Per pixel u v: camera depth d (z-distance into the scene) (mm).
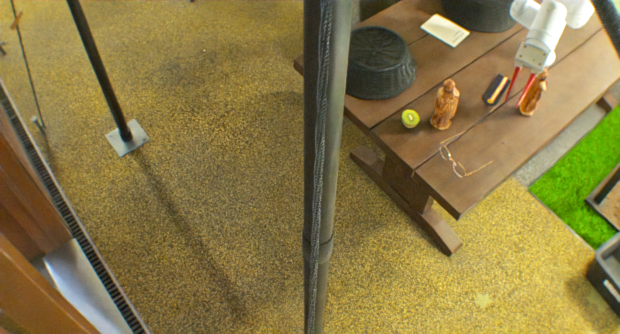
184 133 2670
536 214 2422
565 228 2379
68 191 2478
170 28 3098
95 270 2266
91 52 2138
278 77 2880
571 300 2183
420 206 2297
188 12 3176
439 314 2162
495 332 2115
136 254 2304
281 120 2718
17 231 2100
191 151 2610
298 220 2406
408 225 2393
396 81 1788
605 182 2505
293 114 2739
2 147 1753
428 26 1995
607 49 1963
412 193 2295
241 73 2895
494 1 1963
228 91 2824
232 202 2454
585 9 1613
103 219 2397
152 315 2152
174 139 2650
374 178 2496
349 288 2228
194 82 2859
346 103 1789
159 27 3104
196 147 2623
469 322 2141
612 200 2447
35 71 2917
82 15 1991
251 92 2820
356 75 1775
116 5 3224
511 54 1931
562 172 2557
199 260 2294
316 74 610
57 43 3043
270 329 2129
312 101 652
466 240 2351
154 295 2201
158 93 2817
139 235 2356
